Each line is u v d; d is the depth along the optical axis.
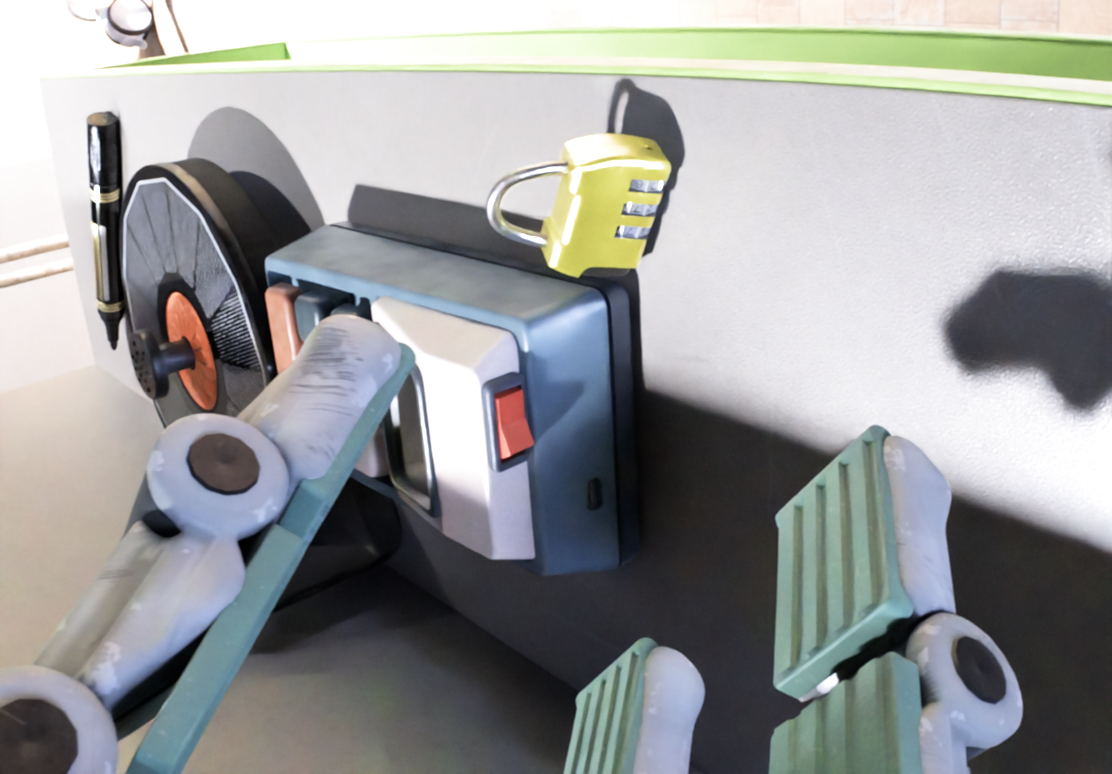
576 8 1.233
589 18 1.222
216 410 0.423
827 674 0.112
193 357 0.422
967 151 0.181
